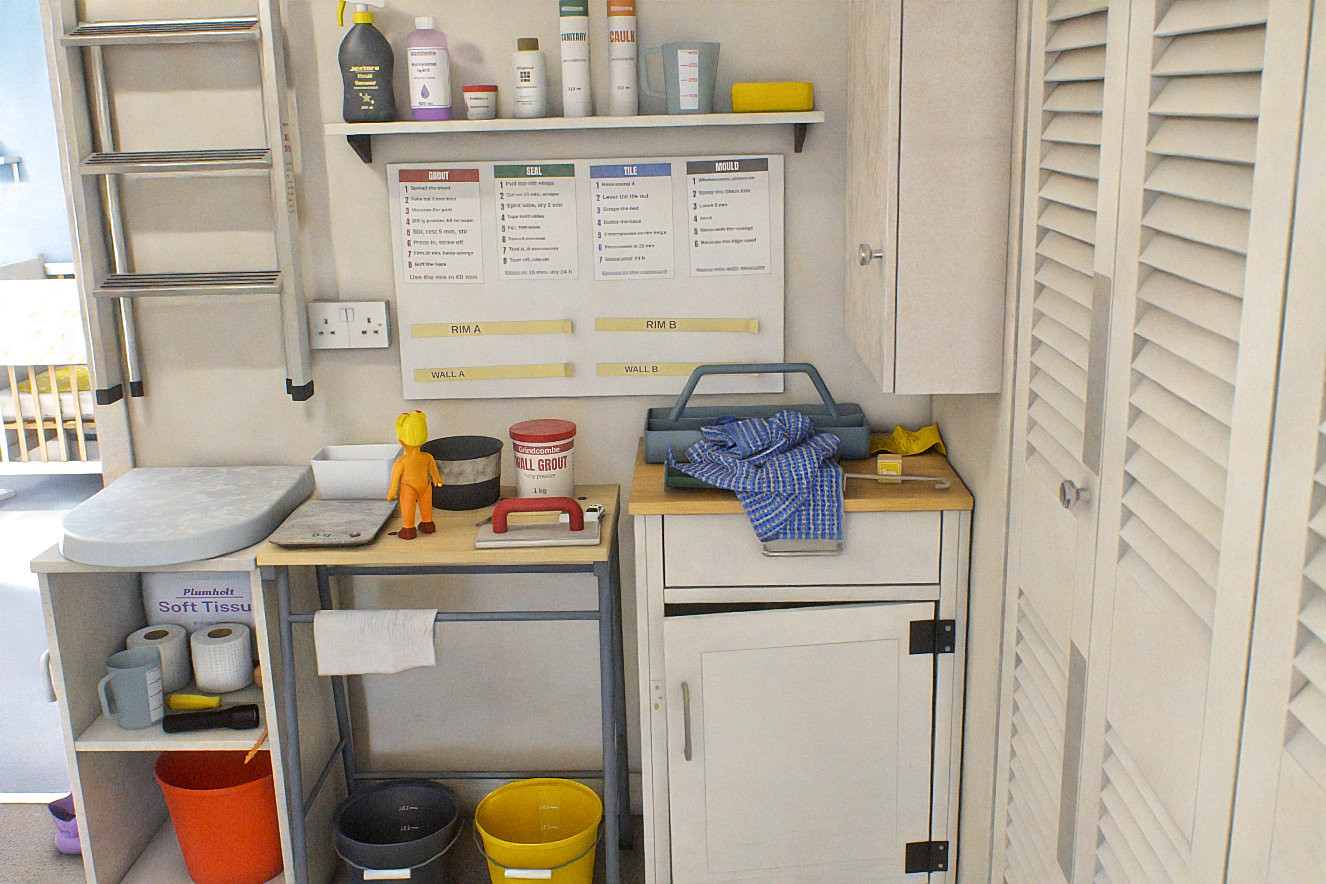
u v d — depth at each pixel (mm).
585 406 2484
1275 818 987
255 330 2465
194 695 2320
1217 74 1123
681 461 2285
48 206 5298
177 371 2491
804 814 2195
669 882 2269
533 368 2455
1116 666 1369
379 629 2142
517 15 2303
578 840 2269
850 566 2108
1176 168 1205
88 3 2319
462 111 2349
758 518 2053
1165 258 1219
